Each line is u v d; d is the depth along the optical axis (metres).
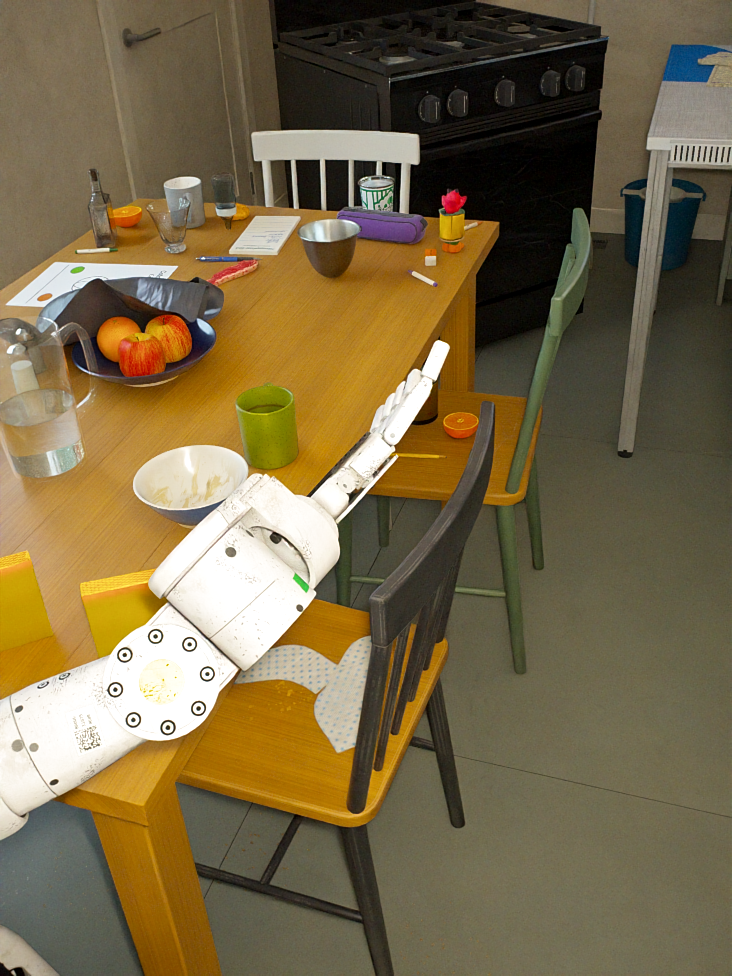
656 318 3.435
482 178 2.948
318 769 1.342
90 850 1.788
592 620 2.212
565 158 3.072
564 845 1.747
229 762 1.360
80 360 1.636
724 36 3.584
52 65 2.788
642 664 2.094
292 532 0.719
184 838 1.150
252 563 0.690
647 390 3.033
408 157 2.391
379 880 1.709
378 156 2.422
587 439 2.824
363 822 1.290
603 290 3.646
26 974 1.225
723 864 1.700
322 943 1.620
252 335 1.776
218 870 1.505
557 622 2.213
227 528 0.695
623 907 1.645
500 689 2.057
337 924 1.646
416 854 1.747
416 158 2.384
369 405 1.551
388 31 3.036
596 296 3.607
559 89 2.897
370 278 1.959
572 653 2.131
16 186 2.716
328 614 1.597
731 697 2.007
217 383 1.635
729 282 3.491
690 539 2.430
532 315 3.318
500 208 3.035
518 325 3.307
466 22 3.200
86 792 0.968
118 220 2.242
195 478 1.356
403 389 0.849
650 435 2.824
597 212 4.070
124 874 1.122
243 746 1.382
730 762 1.875
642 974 1.551
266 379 1.638
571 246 1.910
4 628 1.120
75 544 1.294
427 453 1.971
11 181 2.694
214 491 1.348
